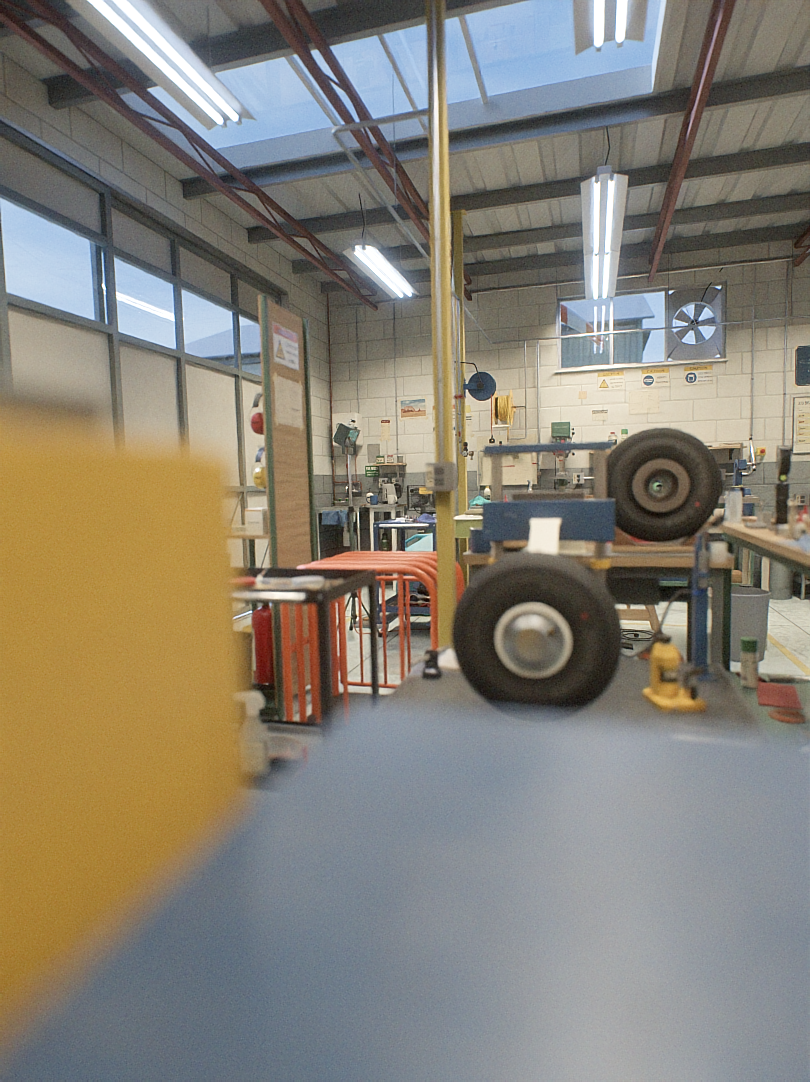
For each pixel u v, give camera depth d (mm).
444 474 2291
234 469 5215
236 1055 191
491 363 6323
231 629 418
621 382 6000
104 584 307
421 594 4707
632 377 5973
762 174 4455
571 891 264
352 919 250
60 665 281
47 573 275
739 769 370
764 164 4149
